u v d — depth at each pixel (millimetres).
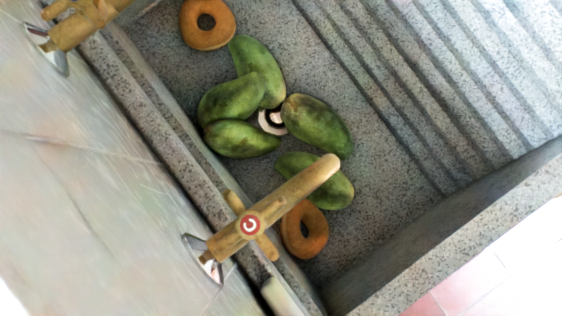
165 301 395
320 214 1077
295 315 703
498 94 967
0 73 413
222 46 1104
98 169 469
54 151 400
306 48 1129
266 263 763
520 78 939
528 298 1697
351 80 1125
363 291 881
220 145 1017
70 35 582
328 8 1085
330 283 1102
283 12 1132
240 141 1022
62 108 500
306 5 1112
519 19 907
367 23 1054
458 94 1010
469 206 913
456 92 1011
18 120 378
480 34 946
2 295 212
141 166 635
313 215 1071
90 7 532
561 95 913
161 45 1129
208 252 567
